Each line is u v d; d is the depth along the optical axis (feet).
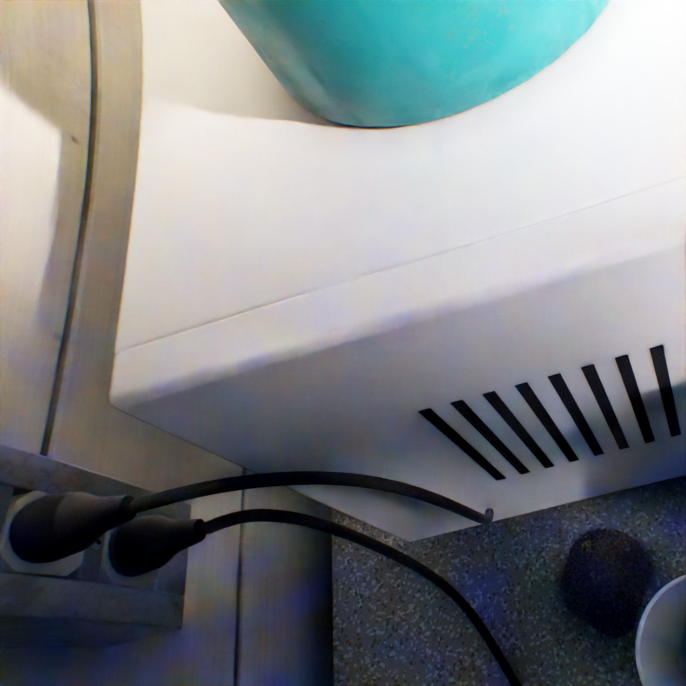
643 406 1.098
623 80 0.824
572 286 0.764
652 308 0.835
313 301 0.811
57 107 1.320
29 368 1.094
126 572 0.973
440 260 0.787
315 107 0.912
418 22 0.747
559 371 0.942
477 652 1.497
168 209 0.946
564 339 0.866
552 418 1.083
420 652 1.529
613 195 0.761
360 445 1.054
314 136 0.928
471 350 0.852
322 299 0.809
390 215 0.834
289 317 0.811
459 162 0.840
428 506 1.373
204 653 1.287
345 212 0.856
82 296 1.222
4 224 1.141
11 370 1.069
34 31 1.353
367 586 1.624
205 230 0.910
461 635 1.520
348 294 0.802
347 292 0.803
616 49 0.847
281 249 0.859
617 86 0.822
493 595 1.537
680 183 0.743
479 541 1.596
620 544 1.337
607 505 1.550
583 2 0.831
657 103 0.796
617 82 0.825
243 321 0.827
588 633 1.452
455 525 1.525
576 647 1.447
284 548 1.615
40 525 0.851
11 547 0.857
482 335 0.825
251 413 0.907
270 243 0.868
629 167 0.769
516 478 1.312
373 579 1.627
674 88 0.798
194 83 1.042
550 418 1.078
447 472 1.220
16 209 1.168
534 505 1.491
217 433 0.941
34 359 1.106
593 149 0.793
